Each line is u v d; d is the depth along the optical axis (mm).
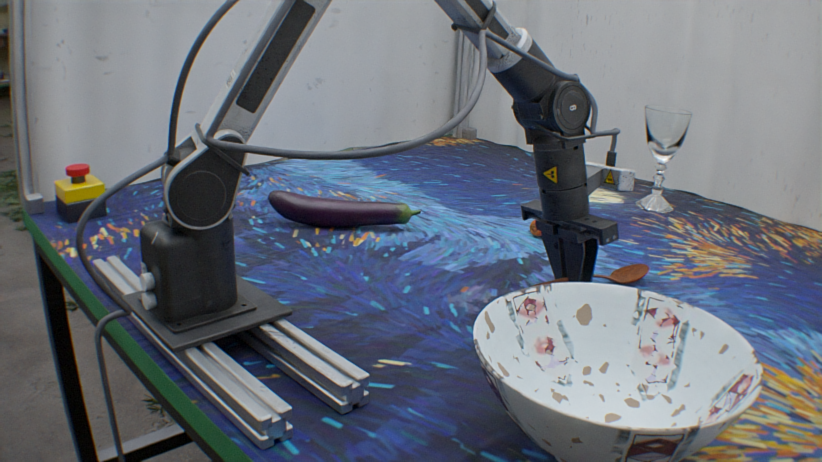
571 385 531
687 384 496
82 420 1104
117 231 896
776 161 1136
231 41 1195
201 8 1132
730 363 466
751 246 990
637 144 1364
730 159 1217
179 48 1125
